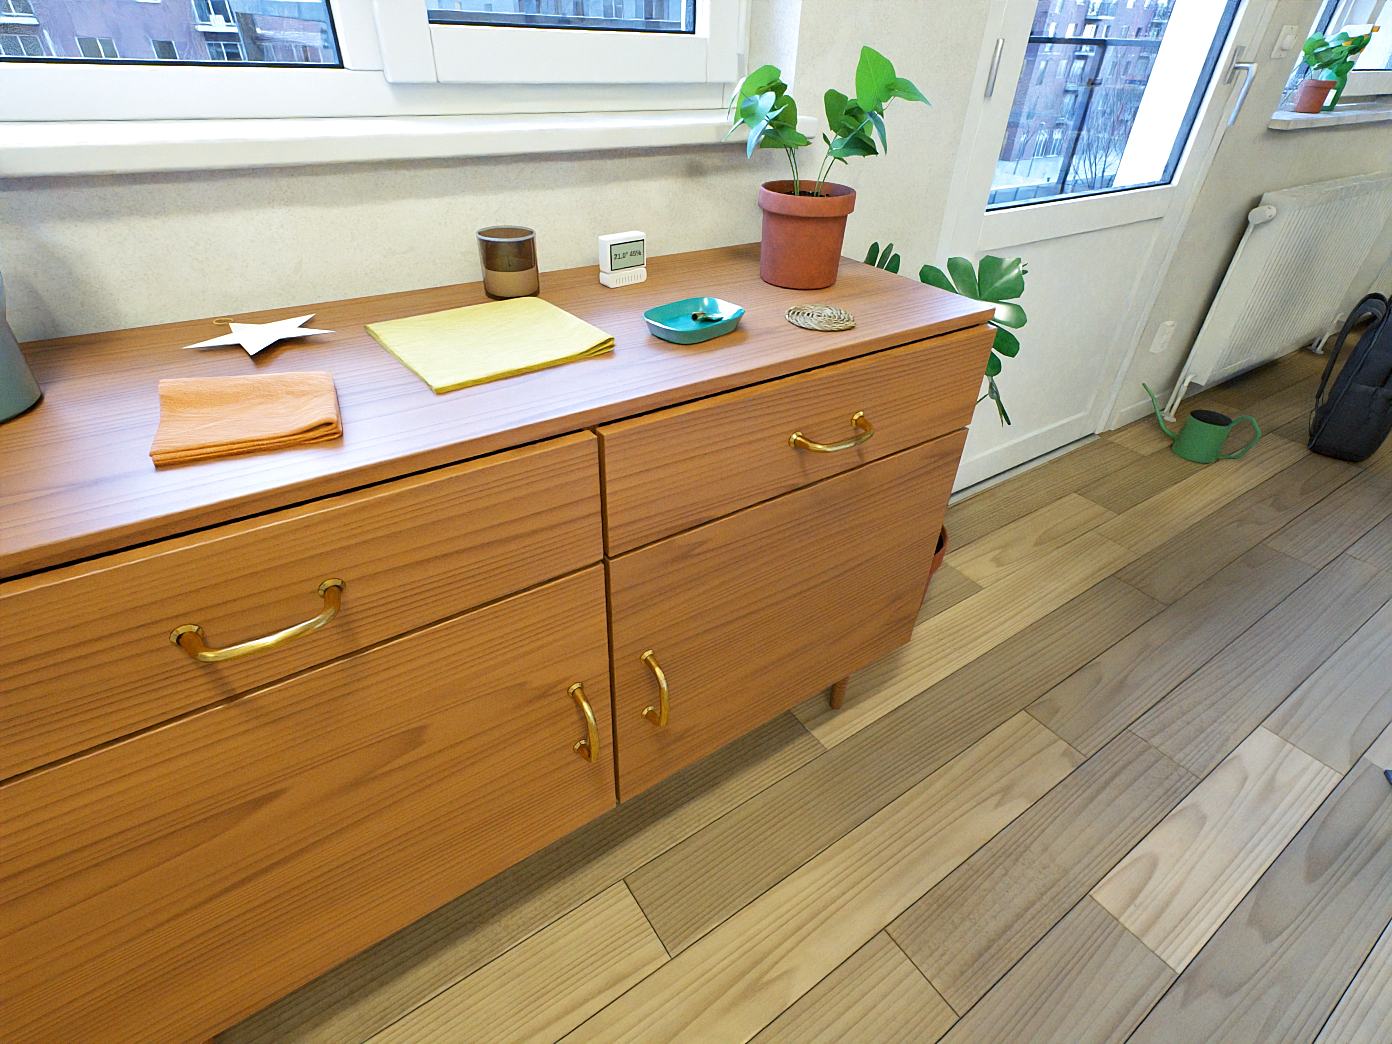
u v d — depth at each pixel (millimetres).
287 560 552
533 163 957
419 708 700
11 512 496
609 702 868
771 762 1302
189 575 517
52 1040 645
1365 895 1143
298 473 551
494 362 729
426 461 593
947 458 1047
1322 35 2186
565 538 702
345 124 858
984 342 955
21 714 499
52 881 571
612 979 999
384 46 882
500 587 685
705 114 1119
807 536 939
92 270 757
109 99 786
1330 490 2184
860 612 1123
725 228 1179
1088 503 2075
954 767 1308
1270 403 2704
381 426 619
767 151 1155
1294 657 1580
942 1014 979
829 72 1150
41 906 576
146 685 538
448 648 685
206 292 821
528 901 1083
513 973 1001
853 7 1119
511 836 886
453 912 1066
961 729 1380
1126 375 2342
